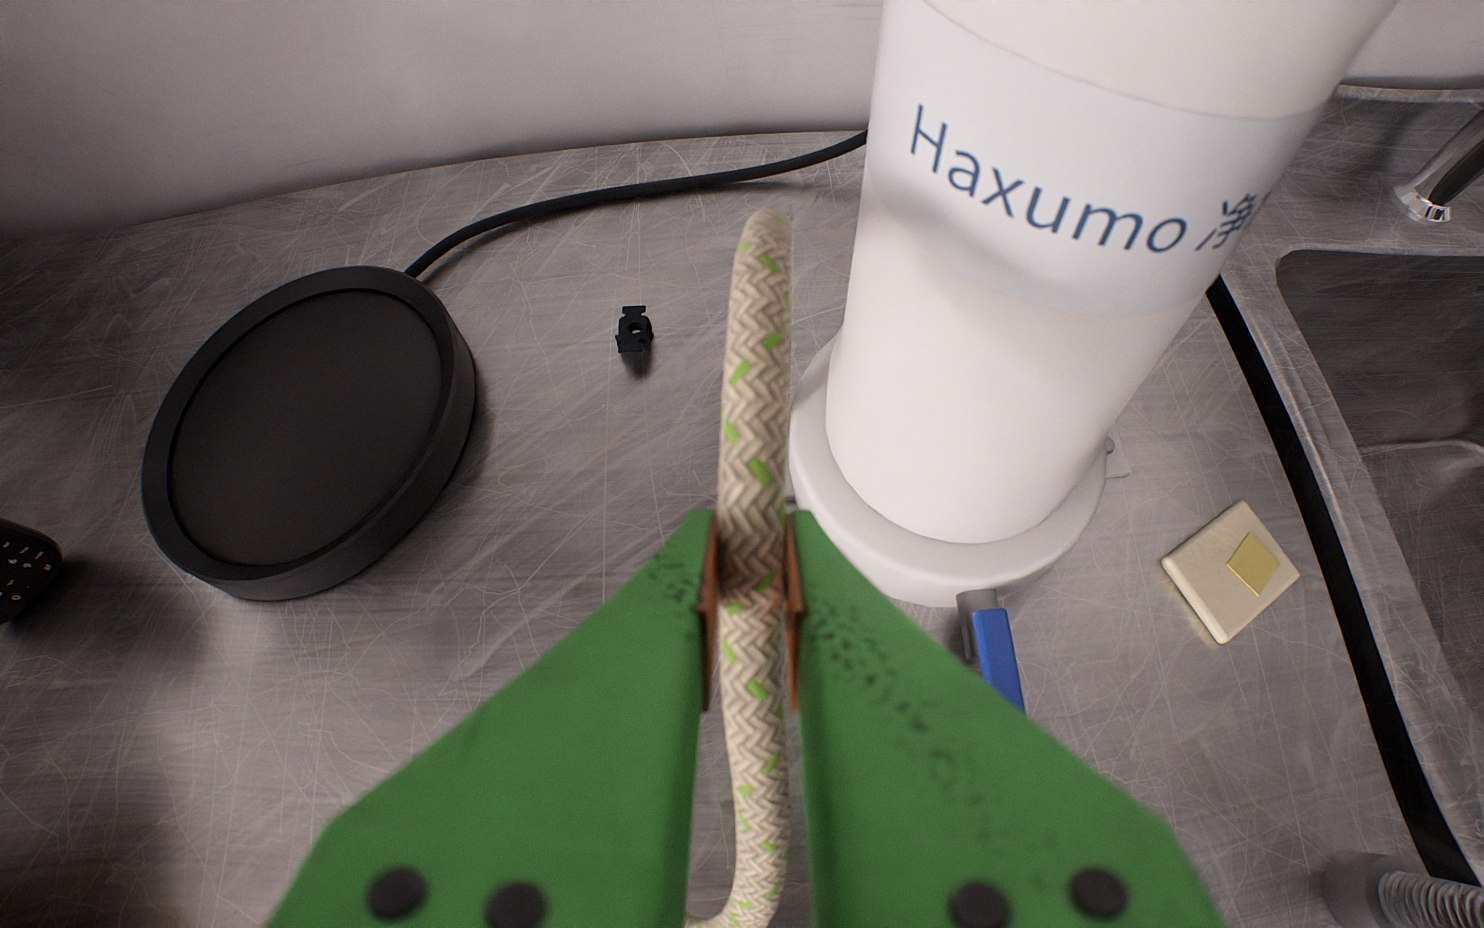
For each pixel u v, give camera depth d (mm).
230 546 259
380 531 263
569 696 65
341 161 405
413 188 390
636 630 77
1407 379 507
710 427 304
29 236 413
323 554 251
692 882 217
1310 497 295
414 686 248
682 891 59
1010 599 265
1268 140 97
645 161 394
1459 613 527
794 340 326
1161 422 304
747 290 113
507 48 355
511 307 339
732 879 217
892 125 134
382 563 273
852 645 75
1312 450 295
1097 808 50
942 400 178
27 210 394
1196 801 223
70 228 410
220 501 269
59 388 323
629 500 287
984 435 183
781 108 412
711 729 242
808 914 211
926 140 125
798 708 88
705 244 358
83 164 369
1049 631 258
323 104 365
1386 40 354
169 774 226
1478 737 227
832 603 84
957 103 113
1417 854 207
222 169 391
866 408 212
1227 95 89
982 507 213
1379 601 256
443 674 251
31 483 292
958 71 108
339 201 389
